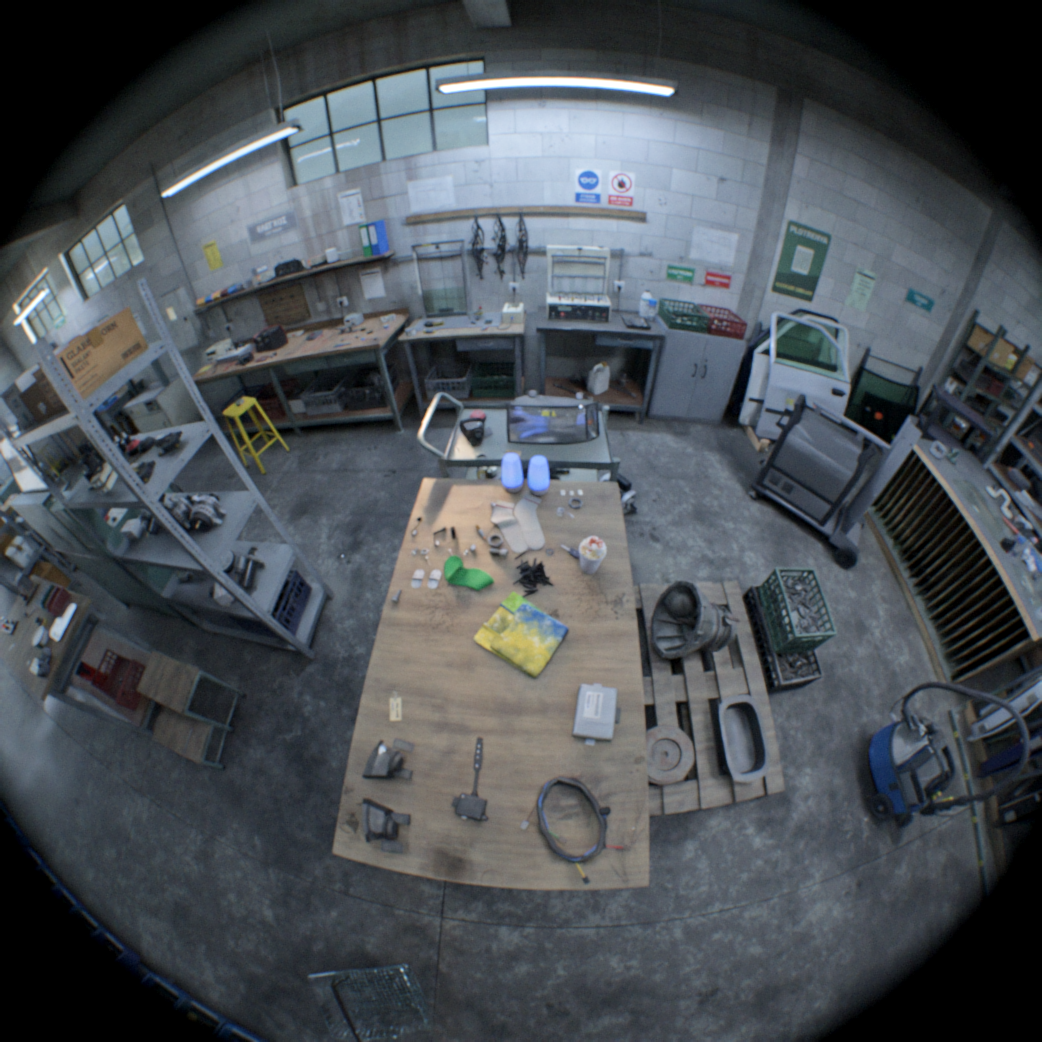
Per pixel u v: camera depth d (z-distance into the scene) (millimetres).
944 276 1714
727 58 1057
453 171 2008
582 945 930
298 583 1959
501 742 913
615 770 847
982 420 1813
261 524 2540
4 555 1463
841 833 1051
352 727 1610
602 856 695
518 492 1529
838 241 1934
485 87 1317
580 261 2375
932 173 1072
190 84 848
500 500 1502
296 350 2651
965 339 2036
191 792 1236
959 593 1399
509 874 673
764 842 1131
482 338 2649
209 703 1603
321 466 2962
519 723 948
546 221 2323
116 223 1722
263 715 1603
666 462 2847
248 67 1000
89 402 571
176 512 1217
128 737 1345
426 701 990
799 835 1109
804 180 1641
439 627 1148
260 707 1631
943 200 1193
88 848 772
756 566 2171
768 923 852
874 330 2443
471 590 1236
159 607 1754
